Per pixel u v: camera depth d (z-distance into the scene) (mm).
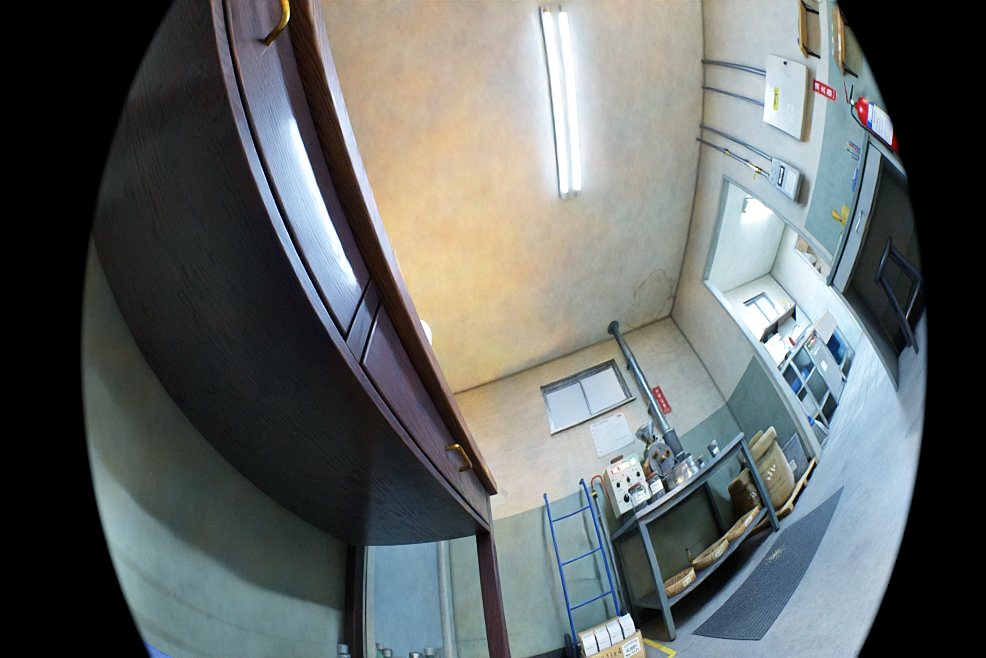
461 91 1220
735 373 1722
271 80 94
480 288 2135
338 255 234
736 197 1844
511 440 2371
